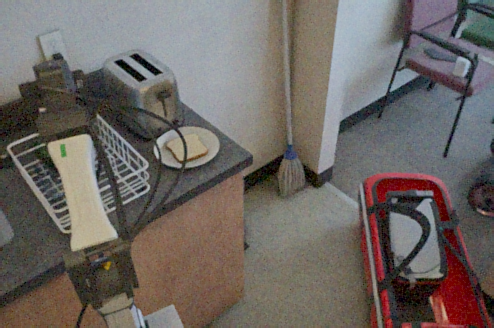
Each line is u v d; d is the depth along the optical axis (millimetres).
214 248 1648
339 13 1973
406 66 2804
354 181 2671
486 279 1972
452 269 2130
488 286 1980
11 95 1499
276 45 2195
